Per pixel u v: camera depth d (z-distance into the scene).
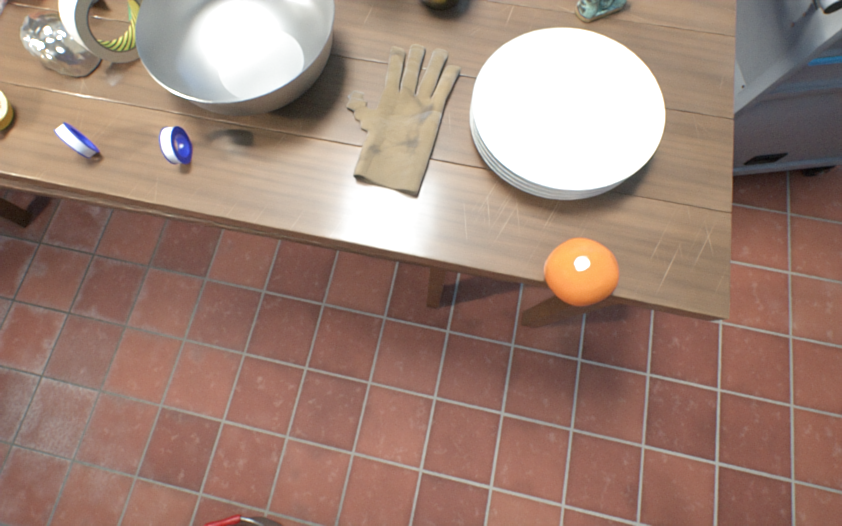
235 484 1.141
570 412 1.159
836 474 1.096
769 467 1.106
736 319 1.209
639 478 1.110
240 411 1.191
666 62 0.580
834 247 1.255
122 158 0.571
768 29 0.784
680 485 1.102
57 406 1.213
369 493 1.123
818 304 1.212
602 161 0.493
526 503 1.104
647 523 1.081
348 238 0.528
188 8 0.578
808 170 1.281
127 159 0.570
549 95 0.531
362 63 0.598
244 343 1.242
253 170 0.559
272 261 1.308
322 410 1.184
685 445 1.127
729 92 0.564
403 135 0.561
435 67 0.573
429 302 1.204
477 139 0.523
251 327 1.255
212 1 0.592
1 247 1.352
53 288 1.309
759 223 1.283
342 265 1.295
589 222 0.523
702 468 1.111
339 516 1.112
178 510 1.129
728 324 1.208
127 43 0.599
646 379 1.175
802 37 0.720
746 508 1.082
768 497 1.087
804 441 1.119
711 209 0.523
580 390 1.173
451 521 1.099
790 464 1.106
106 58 0.576
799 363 1.171
